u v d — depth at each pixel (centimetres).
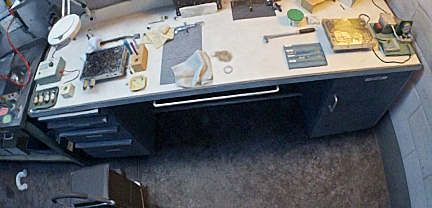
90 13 143.0
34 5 131.4
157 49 132.3
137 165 201.1
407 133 134.0
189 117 215.8
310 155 185.7
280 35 123.8
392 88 126.9
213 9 136.7
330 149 185.1
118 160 205.3
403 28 105.0
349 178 171.5
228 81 116.4
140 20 146.7
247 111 211.1
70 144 196.0
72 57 142.1
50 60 134.8
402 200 136.4
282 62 117.5
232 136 202.5
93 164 206.3
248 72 117.3
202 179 189.2
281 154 189.8
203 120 212.7
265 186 180.0
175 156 200.9
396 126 148.7
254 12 135.9
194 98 223.9
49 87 130.6
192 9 135.7
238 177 186.2
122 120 147.5
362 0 132.7
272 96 194.6
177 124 214.2
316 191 171.8
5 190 202.4
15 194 199.0
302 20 129.0
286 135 196.4
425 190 109.5
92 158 209.2
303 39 122.6
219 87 116.0
